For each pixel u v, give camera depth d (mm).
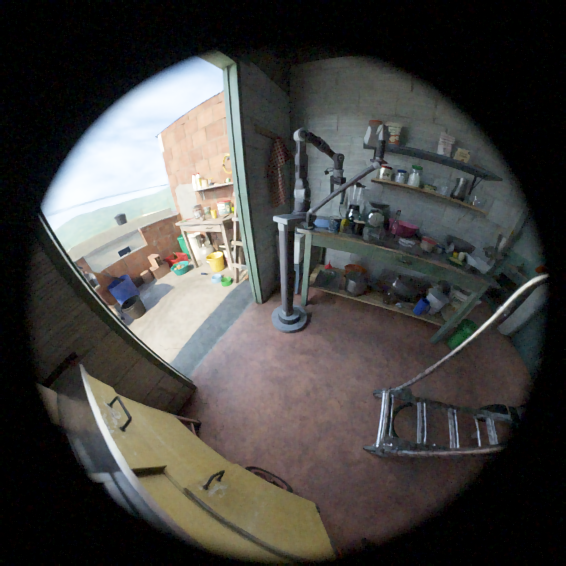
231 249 1842
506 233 652
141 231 1851
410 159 816
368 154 951
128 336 488
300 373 1099
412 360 1093
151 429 324
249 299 1758
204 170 1643
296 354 1226
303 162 647
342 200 804
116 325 432
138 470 140
